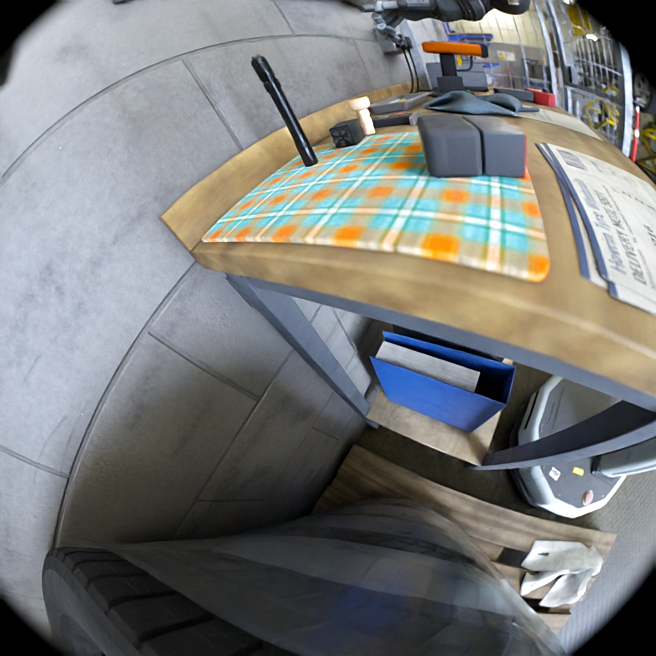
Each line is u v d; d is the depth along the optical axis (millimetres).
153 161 159
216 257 192
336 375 464
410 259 96
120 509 191
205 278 252
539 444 222
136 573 64
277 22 149
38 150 60
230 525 394
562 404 436
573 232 64
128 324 192
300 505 656
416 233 97
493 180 100
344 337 549
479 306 80
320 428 586
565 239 66
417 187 120
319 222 133
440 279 85
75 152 93
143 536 219
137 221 171
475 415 418
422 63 475
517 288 68
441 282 84
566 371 87
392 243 99
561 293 57
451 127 87
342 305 186
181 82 133
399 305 112
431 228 96
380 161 161
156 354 224
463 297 82
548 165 95
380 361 458
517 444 545
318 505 674
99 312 164
